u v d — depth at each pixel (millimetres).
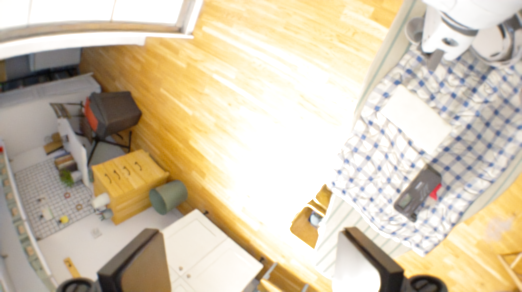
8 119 1570
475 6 121
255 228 1928
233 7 1454
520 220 908
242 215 1956
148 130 2297
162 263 85
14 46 959
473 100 335
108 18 1097
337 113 1345
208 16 1568
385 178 461
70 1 830
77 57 2760
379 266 62
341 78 1274
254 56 1492
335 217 545
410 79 385
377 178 470
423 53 314
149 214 2237
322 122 1405
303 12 1255
